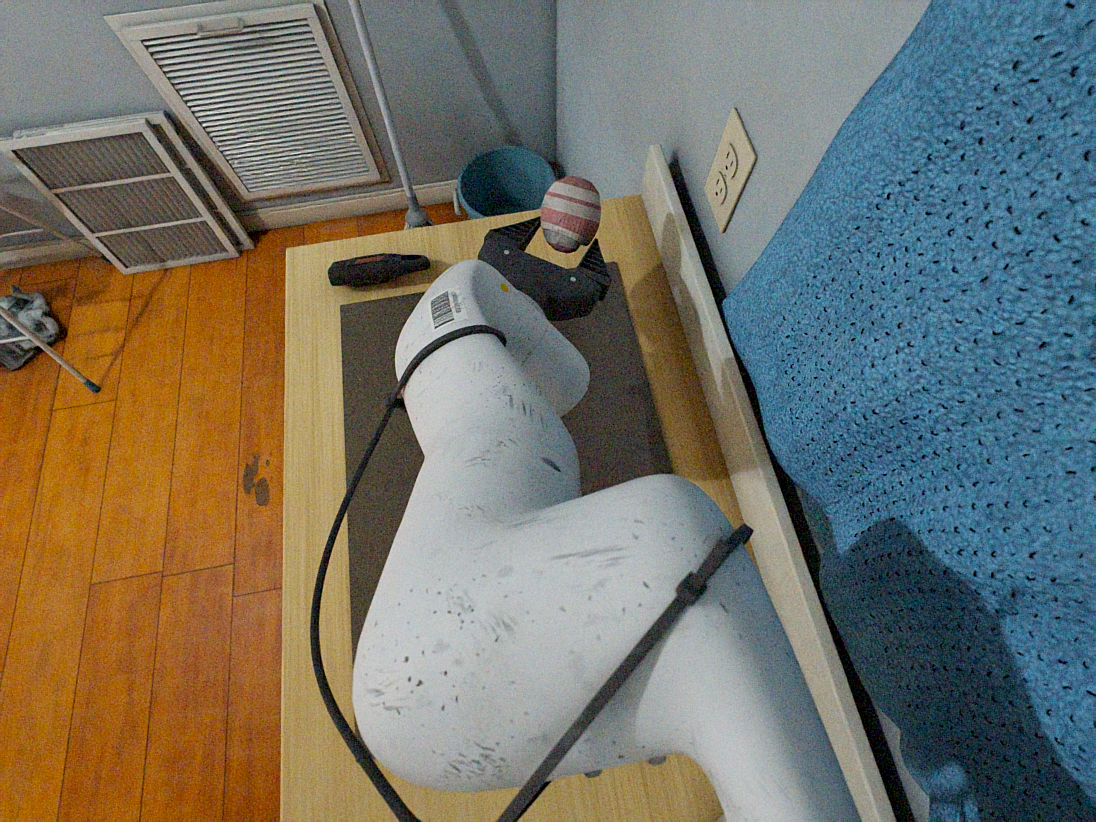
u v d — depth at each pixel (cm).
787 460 33.0
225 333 176.8
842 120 40.3
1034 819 21.0
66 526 153.5
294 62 141.3
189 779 129.7
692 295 67.0
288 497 64.9
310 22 132.5
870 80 36.9
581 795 53.0
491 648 15.7
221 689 137.0
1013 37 15.5
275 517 153.5
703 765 15.1
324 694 22.2
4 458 161.6
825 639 49.9
